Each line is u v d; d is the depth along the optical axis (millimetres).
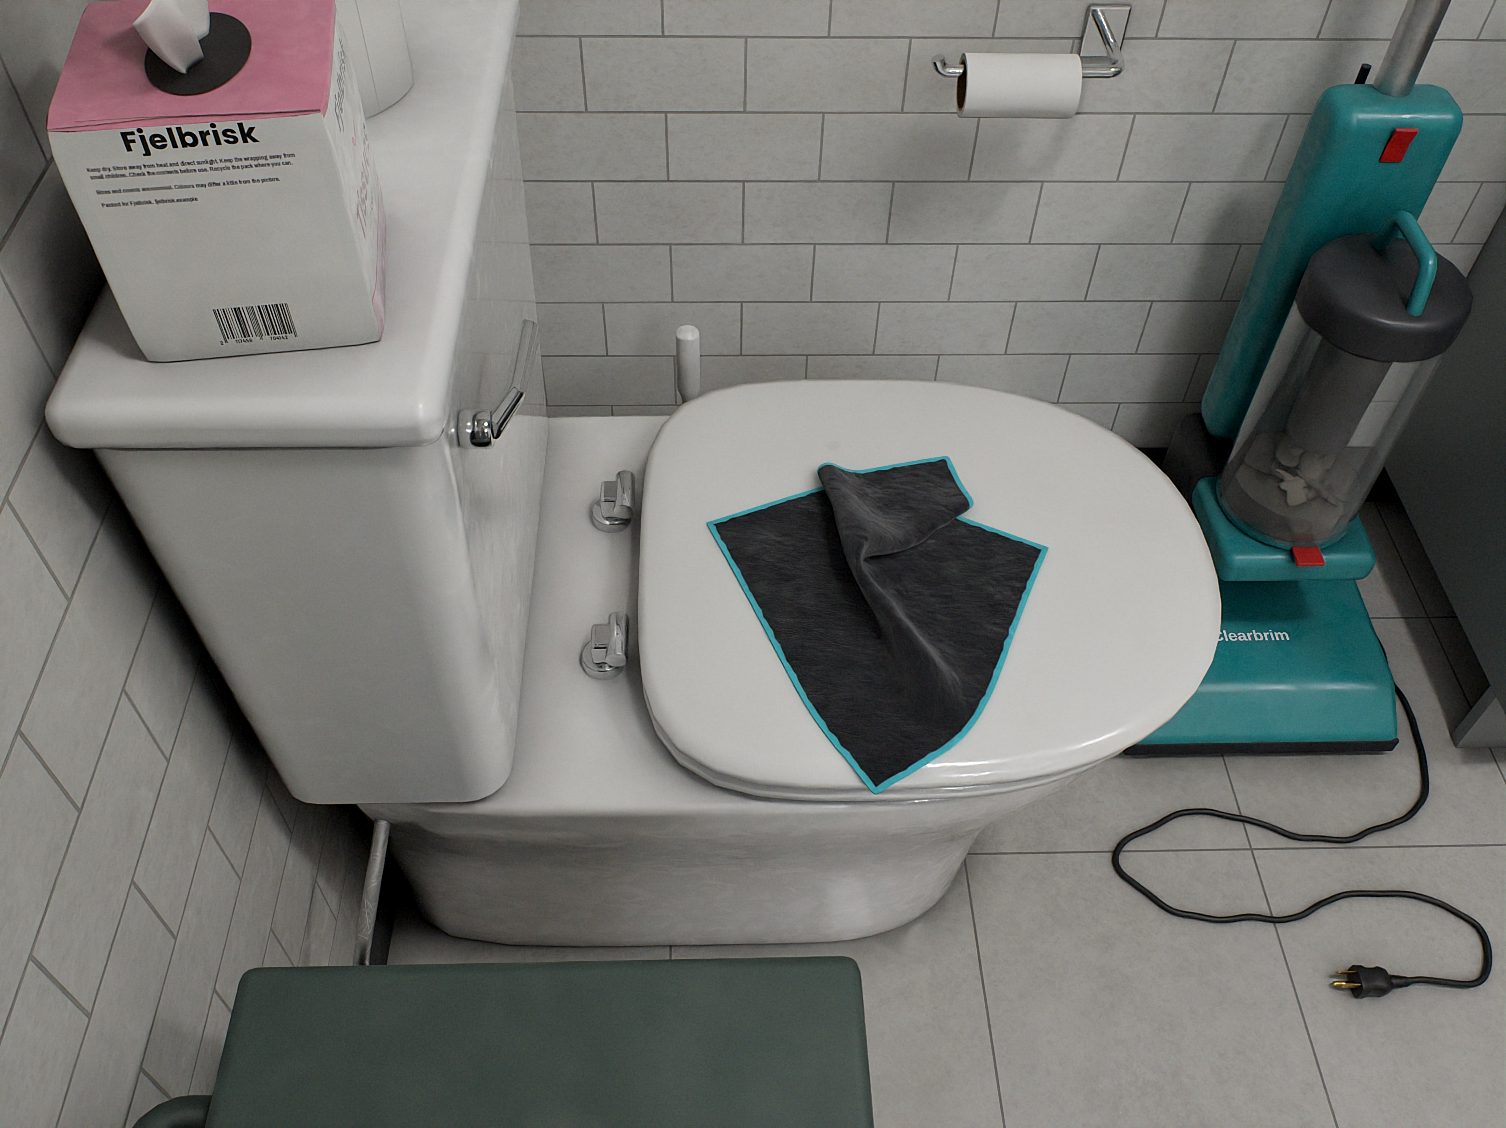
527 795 917
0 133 586
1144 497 1054
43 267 623
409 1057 639
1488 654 1381
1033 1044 1219
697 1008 658
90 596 667
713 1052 644
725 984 666
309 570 697
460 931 1254
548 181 1291
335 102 564
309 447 626
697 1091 631
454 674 784
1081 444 1092
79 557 656
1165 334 1465
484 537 786
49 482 627
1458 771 1424
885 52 1197
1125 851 1352
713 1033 650
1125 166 1297
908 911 1258
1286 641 1439
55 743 630
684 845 997
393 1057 639
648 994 662
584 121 1242
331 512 662
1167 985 1259
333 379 614
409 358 624
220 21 582
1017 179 1305
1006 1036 1223
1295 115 1259
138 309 593
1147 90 1234
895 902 1220
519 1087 631
